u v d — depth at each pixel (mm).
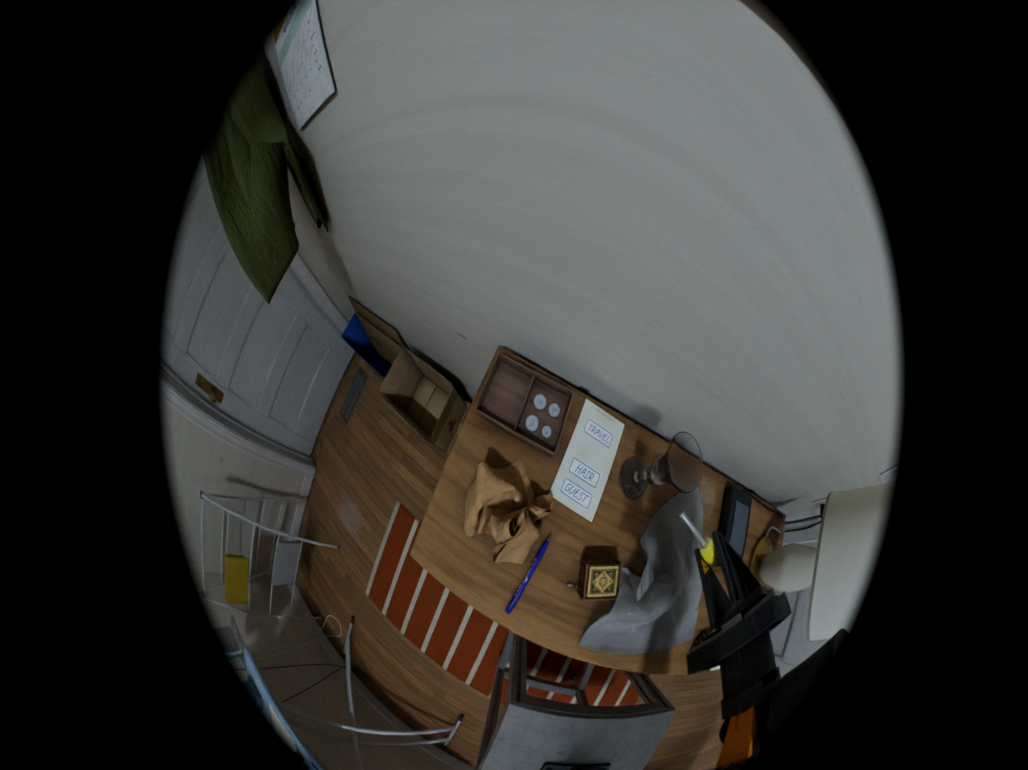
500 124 161
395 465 1116
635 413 438
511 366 436
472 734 545
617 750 172
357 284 767
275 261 279
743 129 62
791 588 131
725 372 230
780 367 157
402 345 990
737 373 216
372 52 90
